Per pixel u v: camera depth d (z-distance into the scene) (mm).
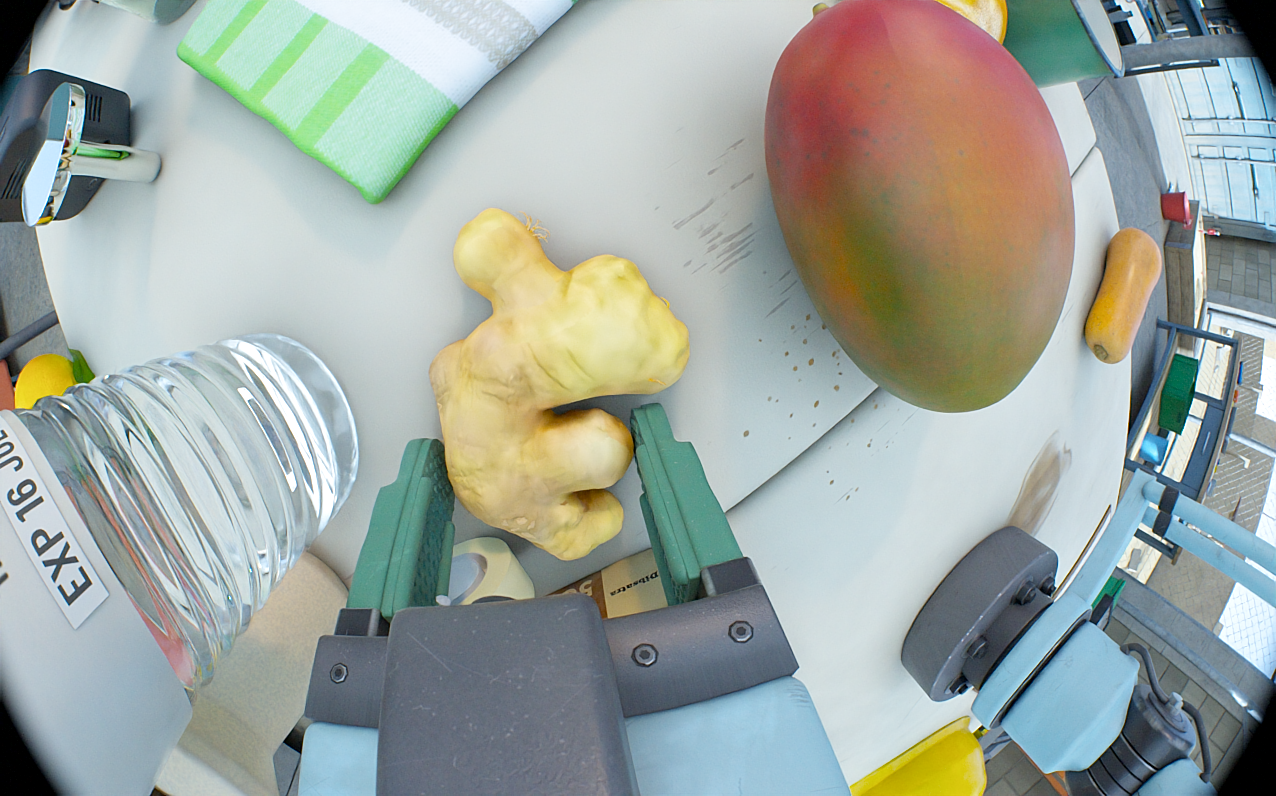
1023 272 70
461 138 126
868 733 300
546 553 173
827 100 79
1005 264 70
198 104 89
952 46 58
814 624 218
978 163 63
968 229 70
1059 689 125
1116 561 174
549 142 132
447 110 112
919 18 60
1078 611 150
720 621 68
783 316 163
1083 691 109
